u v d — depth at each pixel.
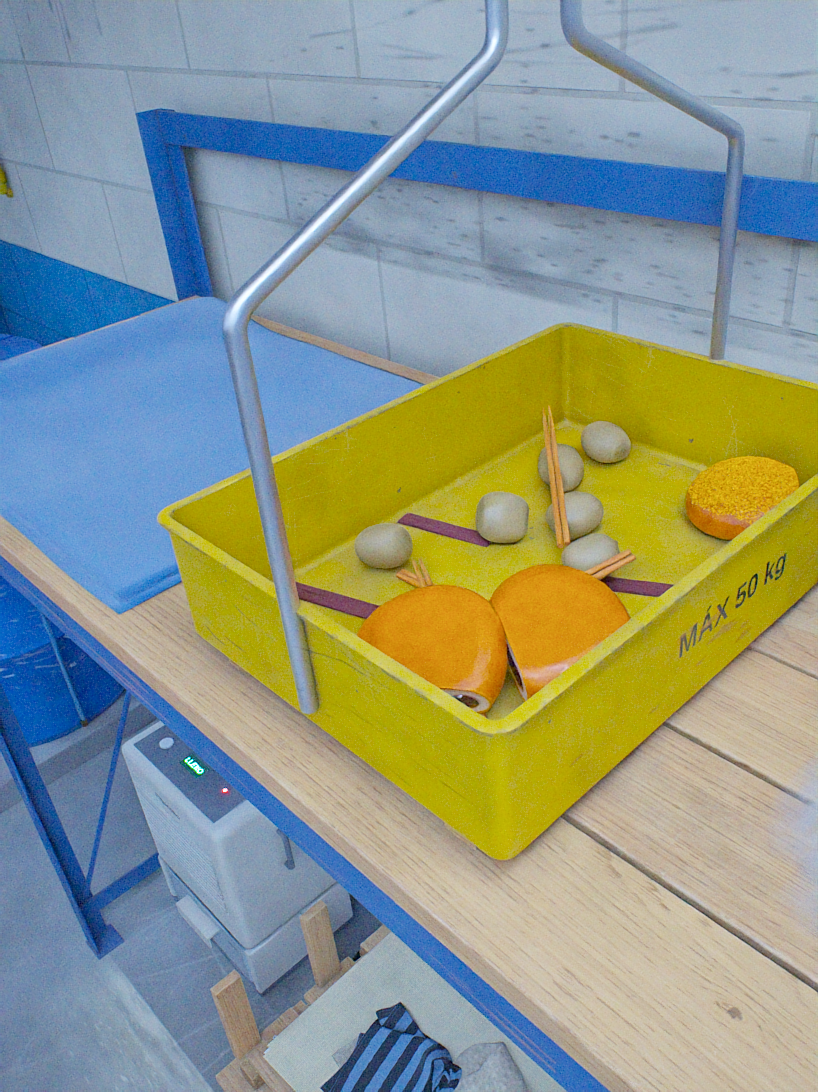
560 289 1.098
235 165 1.464
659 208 0.917
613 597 0.704
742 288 0.929
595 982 0.539
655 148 0.932
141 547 0.960
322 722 0.687
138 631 0.854
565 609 0.697
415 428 0.907
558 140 1.010
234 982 1.569
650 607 0.594
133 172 1.704
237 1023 1.615
